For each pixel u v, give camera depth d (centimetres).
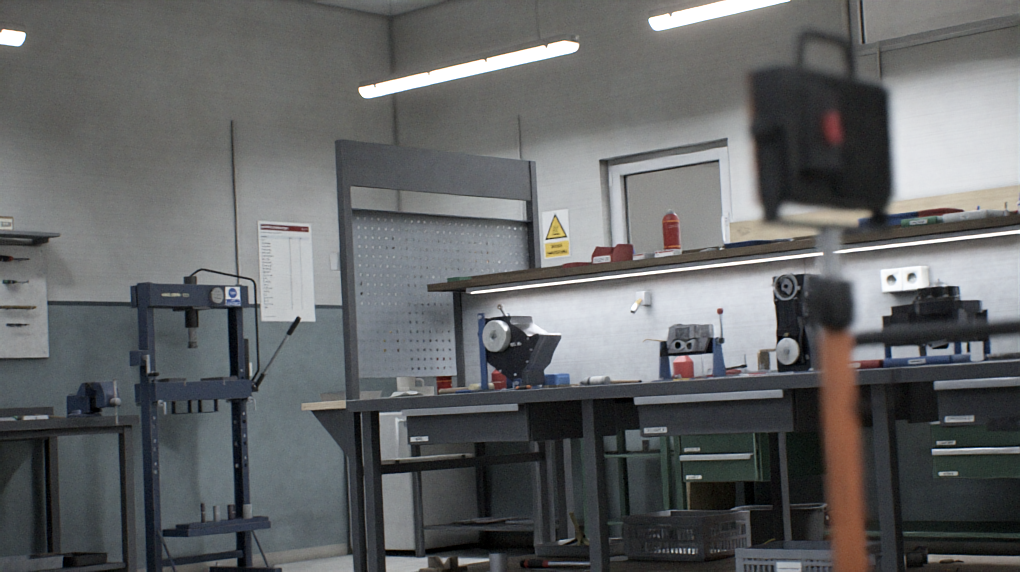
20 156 910.1
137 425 950.6
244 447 959.3
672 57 976.2
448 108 1090.2
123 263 952.9
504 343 637.8
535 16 1044.1
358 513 677.1
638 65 991.9
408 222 718.1
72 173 933.3
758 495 932.3
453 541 1045.7
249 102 1030.6
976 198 848.7
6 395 891.7
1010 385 492.2
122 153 958.8
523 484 1042.5
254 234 1024.6
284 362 1033.4
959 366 503.4
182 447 972.0
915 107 875.6
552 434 625.2
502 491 1053.5
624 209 1006.9
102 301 940.5
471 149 1076.5
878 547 564.3
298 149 1056.5
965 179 856.7
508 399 618.1
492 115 1065.5
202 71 1006.0
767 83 169.8
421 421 650.1
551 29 1035.6
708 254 620.9
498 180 756.6
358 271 694.3
